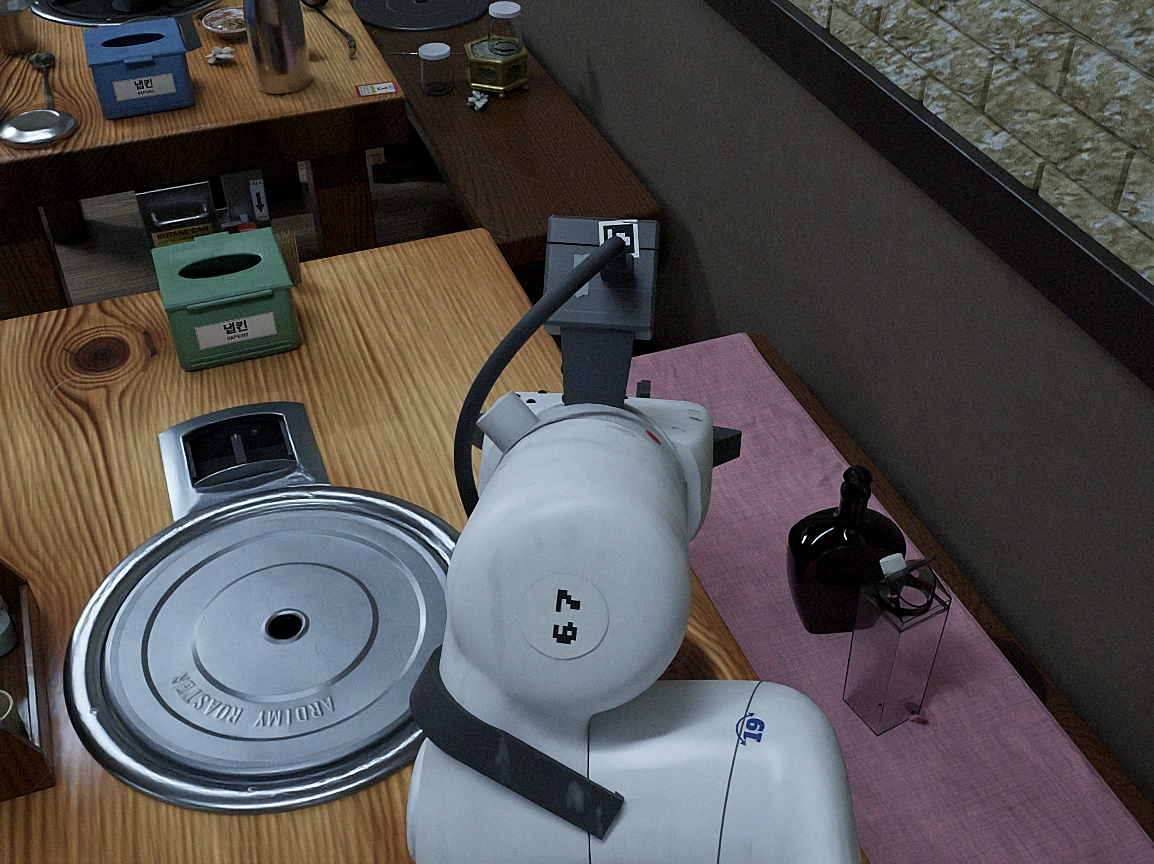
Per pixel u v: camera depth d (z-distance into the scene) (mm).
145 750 1068
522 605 380
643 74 2321
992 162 1412
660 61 2234
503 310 1541
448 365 1459
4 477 1322
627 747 400
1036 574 1518
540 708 392
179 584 1201
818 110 1753
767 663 1482
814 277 1876
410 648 1140
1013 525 1540
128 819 1013
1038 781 1361
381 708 1087
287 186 3160
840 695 1450
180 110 1953
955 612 1542
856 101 1617
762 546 1630
